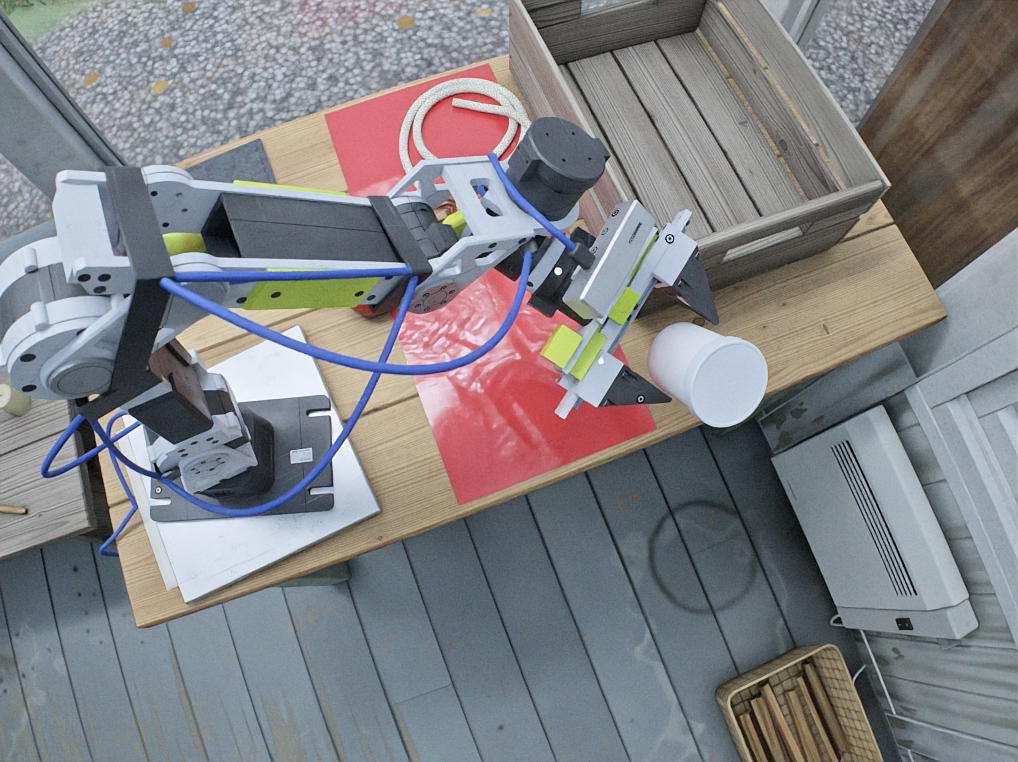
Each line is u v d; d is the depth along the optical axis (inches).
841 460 42.33
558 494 57.61
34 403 41.49
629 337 30.26
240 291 14.47
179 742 50.37
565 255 20.19
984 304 29.26
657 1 32.52
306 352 12.54
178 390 17.06
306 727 51.21
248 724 51.12
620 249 18.34
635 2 32.36
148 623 26.06
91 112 70.60
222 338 30.11
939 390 34.35
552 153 17.46
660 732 51.37
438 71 71.79
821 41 74.40
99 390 14.30
